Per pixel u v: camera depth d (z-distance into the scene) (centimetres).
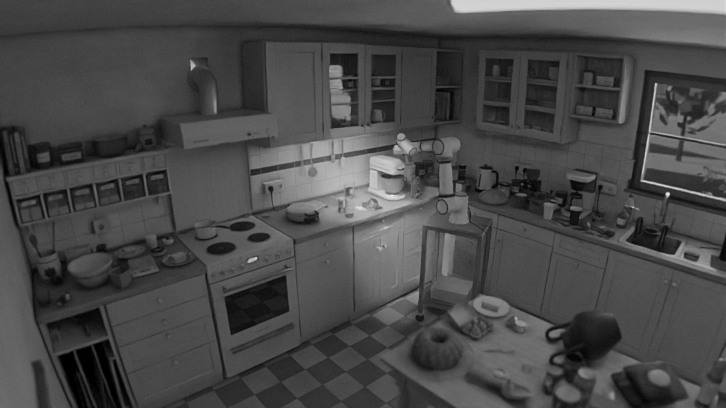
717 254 240.8
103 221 231.6
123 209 242.8
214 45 258.8
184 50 246.1
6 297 116.6
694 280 225.1
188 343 232.1
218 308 240.3
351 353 294.3
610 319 164.9
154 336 216.0
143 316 209.7
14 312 123.3
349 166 365.0
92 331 199.2
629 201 294.1
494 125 344.7
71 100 207.3
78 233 225.7
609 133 303.8
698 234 265.3
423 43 391.9
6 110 183.4
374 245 323.8
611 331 161.7
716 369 130.1
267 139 270.3
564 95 293.5
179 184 263.3
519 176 372.6
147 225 256.1
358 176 375.1
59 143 208.1
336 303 310.3
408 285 366.9
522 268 323.1
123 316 201.3
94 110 217.8
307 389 257.7
